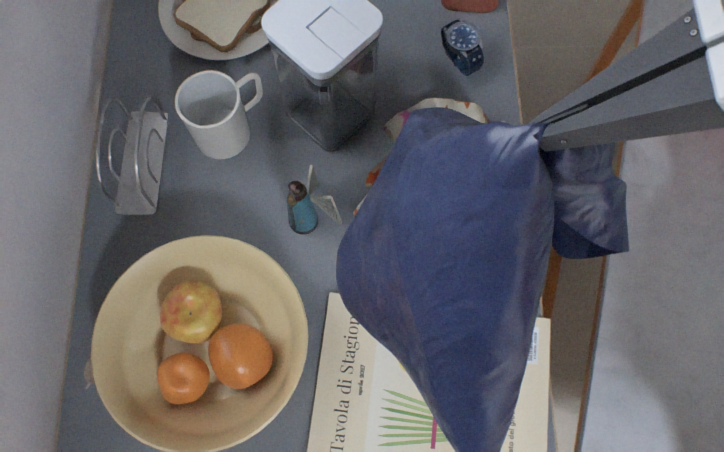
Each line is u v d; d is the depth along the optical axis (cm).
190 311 75.5
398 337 51.1
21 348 74.3
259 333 75.7
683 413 95.8
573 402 150.1
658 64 30.8
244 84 84.5
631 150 109.8
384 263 48.8
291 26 71.7
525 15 184.9
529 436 76.3
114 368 75.2
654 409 96.1
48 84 82.0
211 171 89.0
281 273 76.0
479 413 46.6
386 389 78.4
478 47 89.0
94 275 84.5
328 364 79.5
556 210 48.9
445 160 40.5
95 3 97.2
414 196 44.0
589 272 160.1
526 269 40.0
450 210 40.8
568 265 160.8
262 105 92.1
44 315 79.9
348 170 88.6
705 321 100.2
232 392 78.5
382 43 95.0
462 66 93.1
